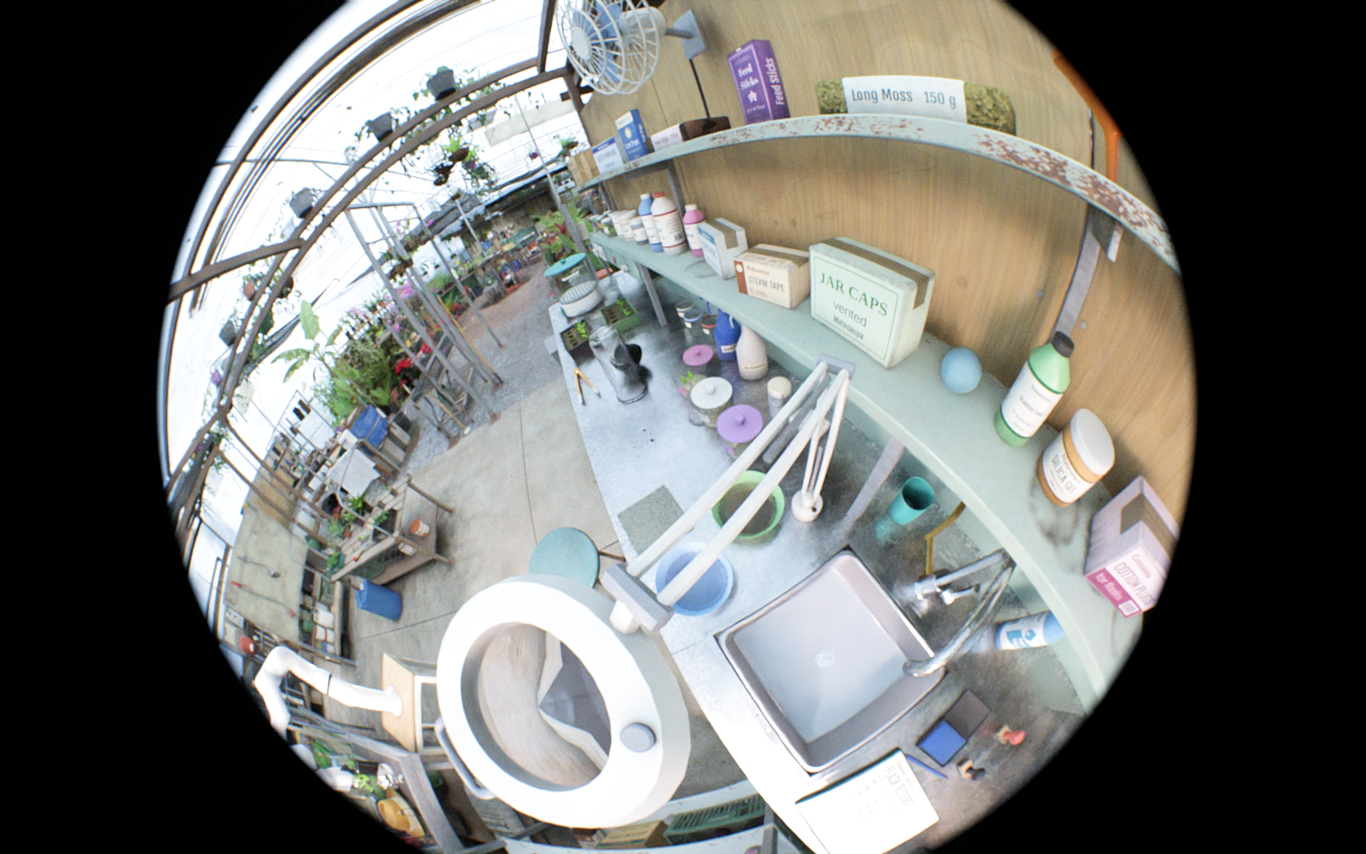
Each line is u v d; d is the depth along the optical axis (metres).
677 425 0.812
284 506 1.724
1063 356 0.111
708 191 0.752
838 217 0.439
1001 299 0.229
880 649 0.391
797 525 0.541
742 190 0.627
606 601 0.148
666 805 0.362
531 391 2.785
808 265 0.453
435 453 2.605
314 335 2.770
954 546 0.377
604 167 0.833
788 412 0.228
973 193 0.186
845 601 0.501
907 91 0.096
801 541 0.516
